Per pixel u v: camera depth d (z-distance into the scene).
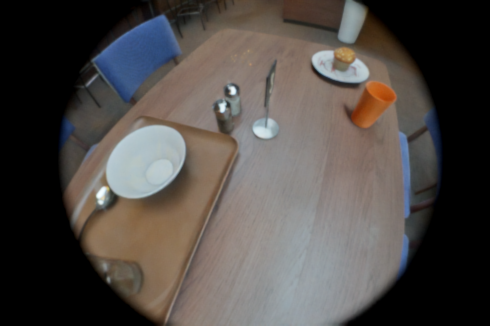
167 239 0.284
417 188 1.078
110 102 1.608
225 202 0.323
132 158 0.331
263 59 0.585
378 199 0.319
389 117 0.438
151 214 0.307
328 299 0.236
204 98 0.479
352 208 0.312
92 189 0.329
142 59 0.750
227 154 0.374
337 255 0.271
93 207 0.311
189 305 0.235
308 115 0.439
